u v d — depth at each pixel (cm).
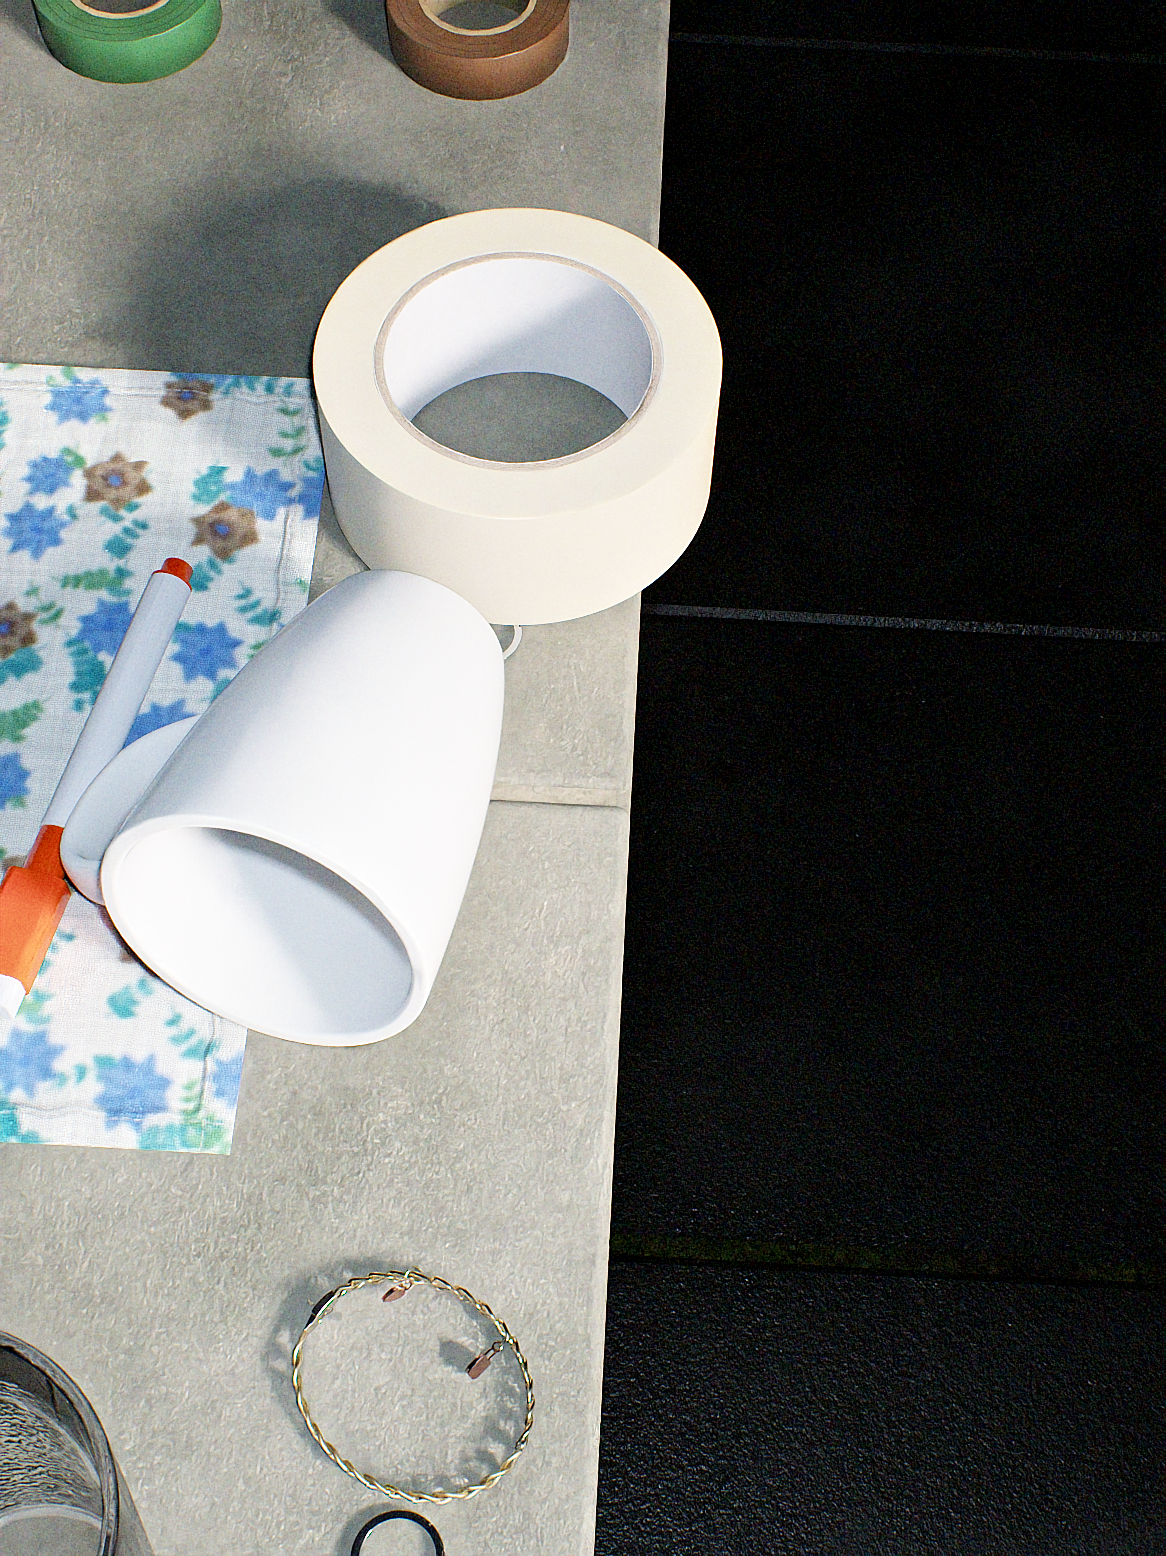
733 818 151.3
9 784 60.2
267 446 66.1
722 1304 134.4
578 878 59.2
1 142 72.5
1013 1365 132.8
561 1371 52.6
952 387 170.5
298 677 53.4
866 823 151.3
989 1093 141.5
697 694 156.3
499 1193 54.8
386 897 50.3
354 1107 55.9
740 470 166.2
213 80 74.0
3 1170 54.9
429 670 54.7
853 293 175.1
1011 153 183.0
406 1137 55.5
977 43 189.5
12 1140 55.2
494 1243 54.2
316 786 50.7
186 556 64.0
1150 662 158.2
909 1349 133.2
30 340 68.3
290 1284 53.6
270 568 63.9
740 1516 128.2
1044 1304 134.7
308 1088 56.1
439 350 65.7
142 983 57.3
